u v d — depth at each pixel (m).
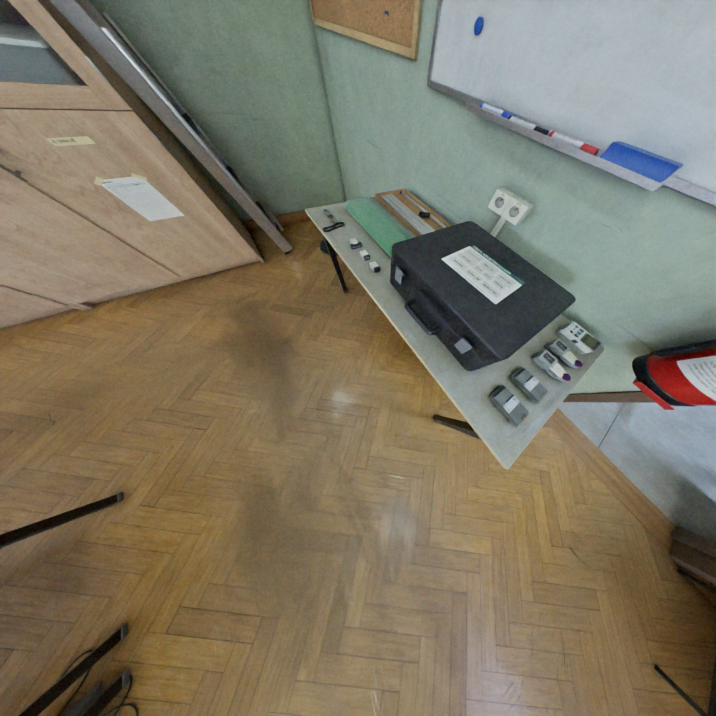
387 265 0.735
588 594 0.796
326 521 0.805
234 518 0.775
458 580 0.767
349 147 1.395
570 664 0.696
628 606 0.793
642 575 0.849
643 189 0.441
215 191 1.327
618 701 0.668
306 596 0.697
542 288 0.519
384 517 0.836
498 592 0.765
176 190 0.940
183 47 0.912
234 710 0.570
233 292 1.340
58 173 0.736
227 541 0.740
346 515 0.823
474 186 0.769
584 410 1.226
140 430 0.880
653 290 0.509
